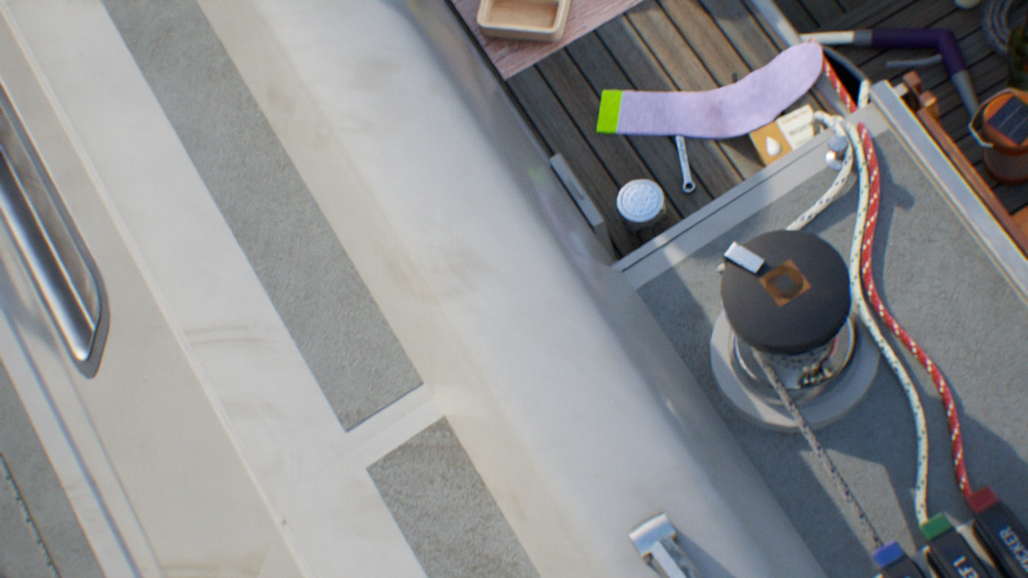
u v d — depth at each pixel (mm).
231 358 2873
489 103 2833
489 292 2595
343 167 2749
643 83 3061
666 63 3068
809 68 3016
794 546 2518
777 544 2482
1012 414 2547
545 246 2615
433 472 2722
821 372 2575
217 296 2908
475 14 3157
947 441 2555
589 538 2460
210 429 2922
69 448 3355
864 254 2658
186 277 2938
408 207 2664
